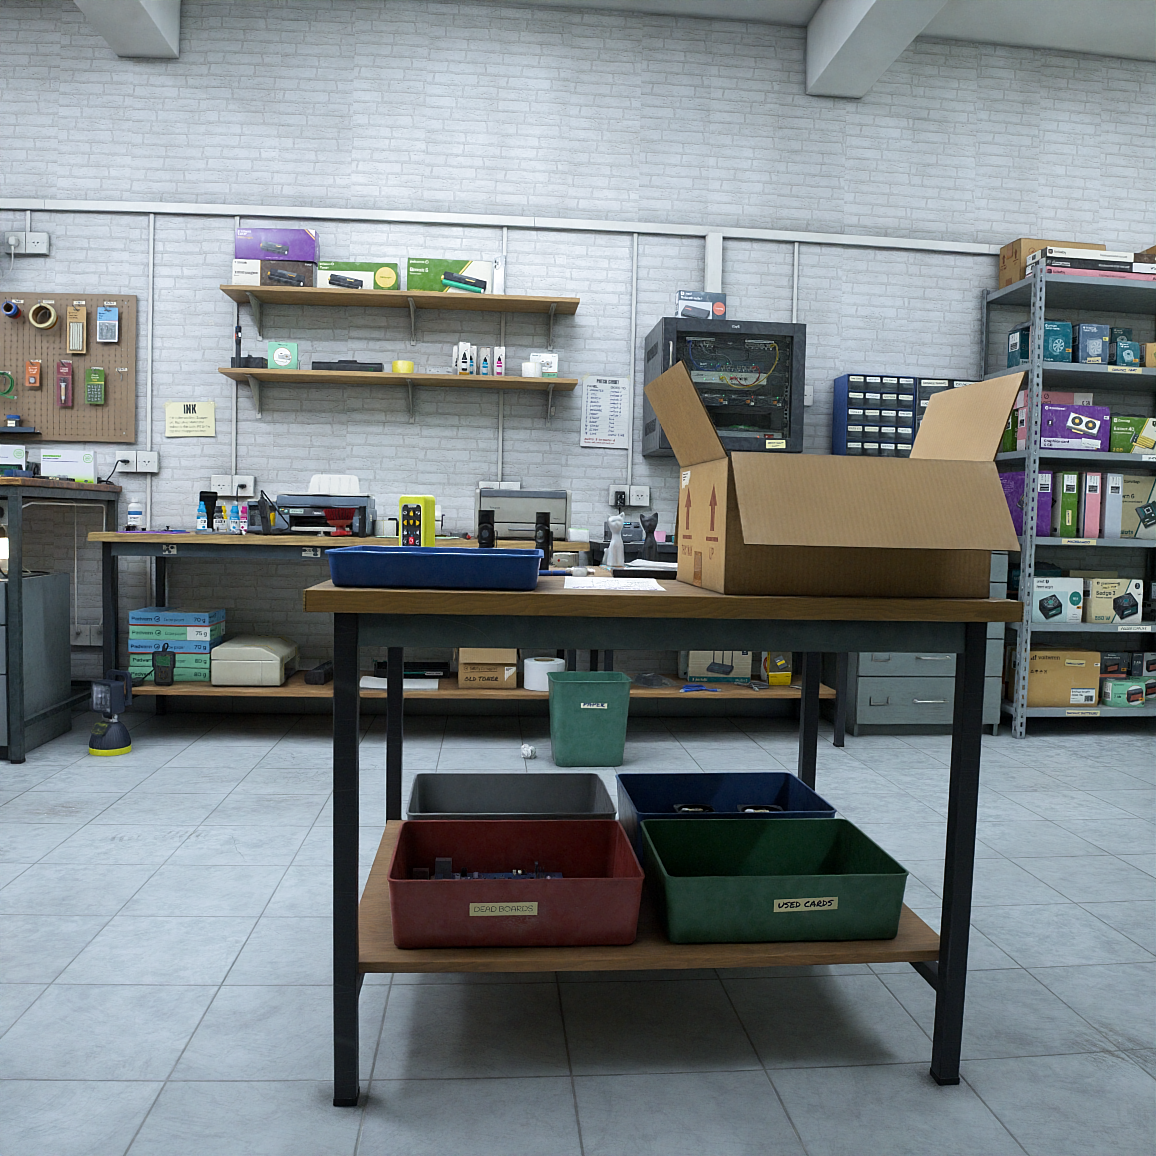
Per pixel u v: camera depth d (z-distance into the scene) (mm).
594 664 4053
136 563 3943
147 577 3941
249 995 1646
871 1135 1296
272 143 3892
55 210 3828
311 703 4031
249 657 3502
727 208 4069
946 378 4029
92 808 2656
